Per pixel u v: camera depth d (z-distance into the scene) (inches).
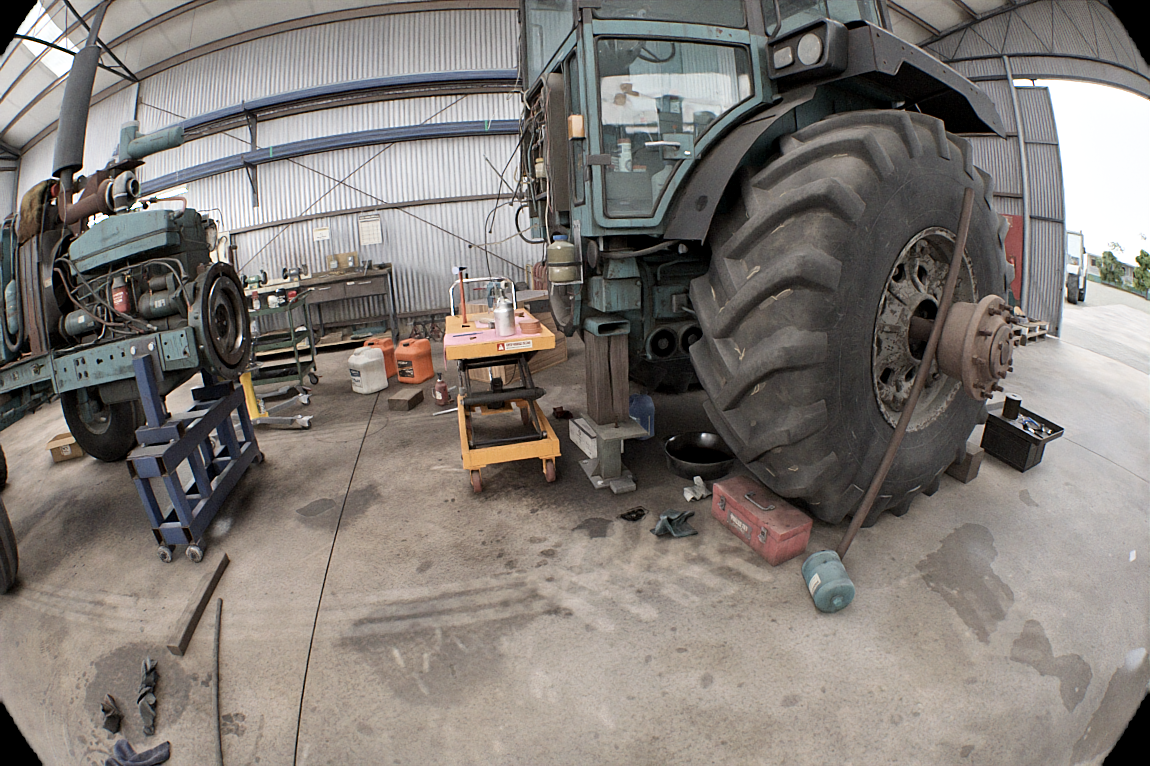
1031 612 40.40
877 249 52.46
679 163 66.10
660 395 143.81
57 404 167.15
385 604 61.91
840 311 52.73
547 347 86.49
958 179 54.26
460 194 252.70
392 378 176.79
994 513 65.55
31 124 112.98
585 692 47.42
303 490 94.17
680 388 141.36
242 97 197.34
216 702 38.13
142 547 66.48
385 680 48.22
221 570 63.71
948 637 43.61
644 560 70.94
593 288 83.06
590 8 58.07
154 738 28.48
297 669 47.70
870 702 38.65
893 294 63.55
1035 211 192.77
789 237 53.15
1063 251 176.45
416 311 262.08
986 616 44.10
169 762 26.20
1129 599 27.04
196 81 182.78
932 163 51.72
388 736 40.12
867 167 49.17
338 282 219.98
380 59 216.29
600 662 51.85
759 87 62.48
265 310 144.37
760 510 70.28
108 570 56.69
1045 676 28.62
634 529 79.25
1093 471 65.55
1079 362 147.53
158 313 65.03
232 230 216.00
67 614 40.67
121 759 20.92
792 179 55.30
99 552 60.88
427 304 264.93
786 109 57.82
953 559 57.77
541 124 85.65
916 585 54.97
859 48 47.30
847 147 49.79
